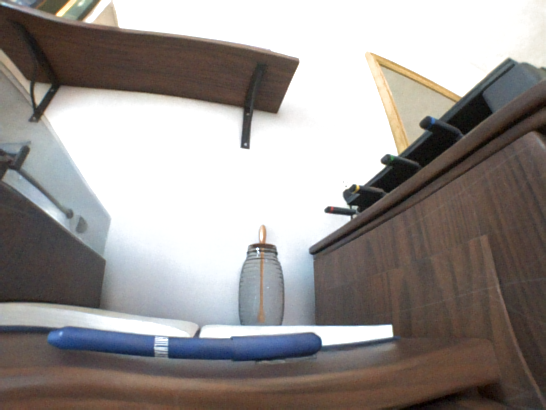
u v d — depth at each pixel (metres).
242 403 0.077
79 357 0.081
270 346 0.115
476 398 0.103
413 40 1.457
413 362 0.101
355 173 0.754
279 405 0.080
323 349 0.168
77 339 0.087
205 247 0.541
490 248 0.186
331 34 1.122
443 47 1.507
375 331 0.188
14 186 0.453
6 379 0.061
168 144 0.616
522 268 0.158
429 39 1.470
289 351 0.117
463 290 0.203
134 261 0.484
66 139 0.536
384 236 0.343
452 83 1.406
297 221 0.631
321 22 1.159
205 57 0.570
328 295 0.463
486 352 0.114
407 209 0.306
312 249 0.548
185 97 0.687
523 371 0.146
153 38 0.504
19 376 0.062
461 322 0.197
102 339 0.091
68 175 0.505
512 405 0.149
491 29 1.353
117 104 0.621
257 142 0.696
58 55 0.507
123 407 0.065
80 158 0.530
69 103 0.577
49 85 0.580
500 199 0.182
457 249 0.219
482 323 0.177
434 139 0.382
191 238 0.540
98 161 0.542
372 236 0.370
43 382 0.062
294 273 0.574
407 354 0.112
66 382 0.064
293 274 0.572
